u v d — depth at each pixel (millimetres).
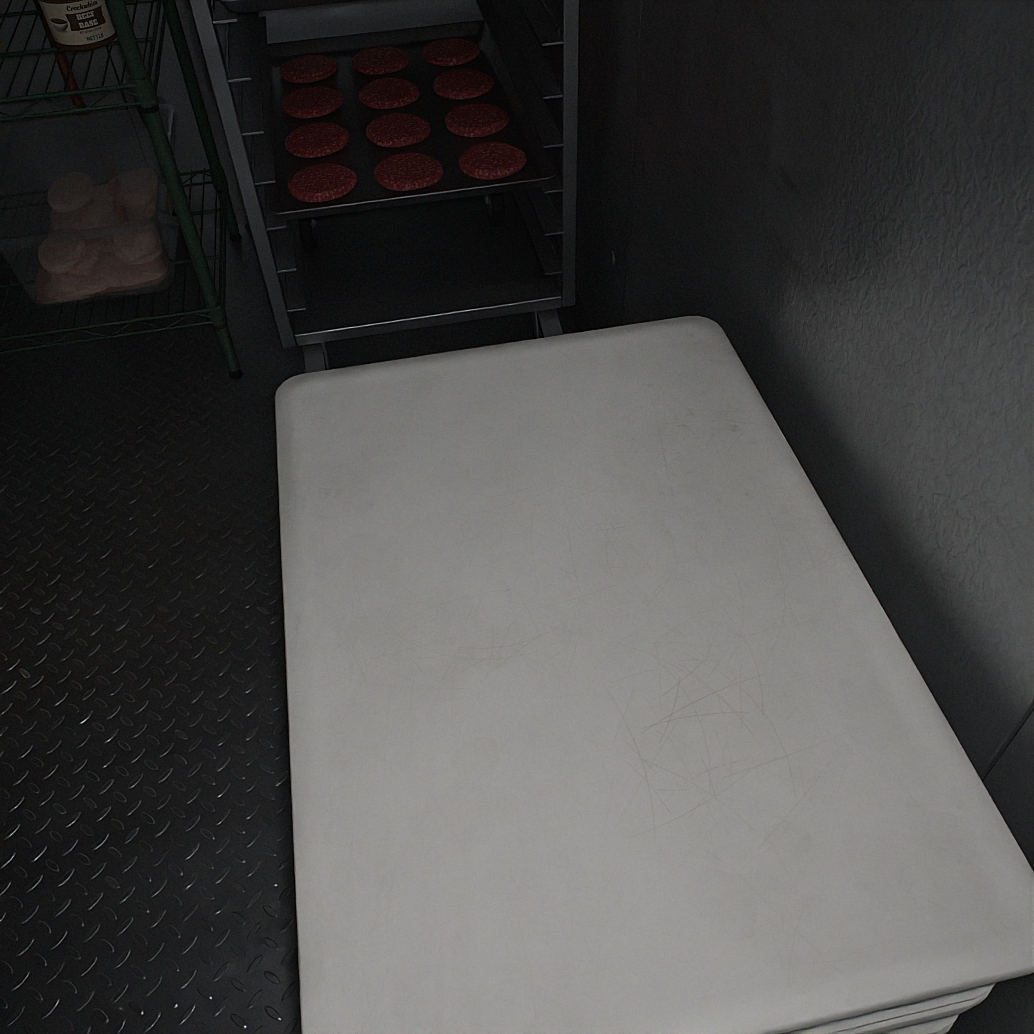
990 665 681
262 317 1958
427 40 1931
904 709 687
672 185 1188
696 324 996
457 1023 558
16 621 1453
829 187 795
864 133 727
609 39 1351
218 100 1317
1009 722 670
